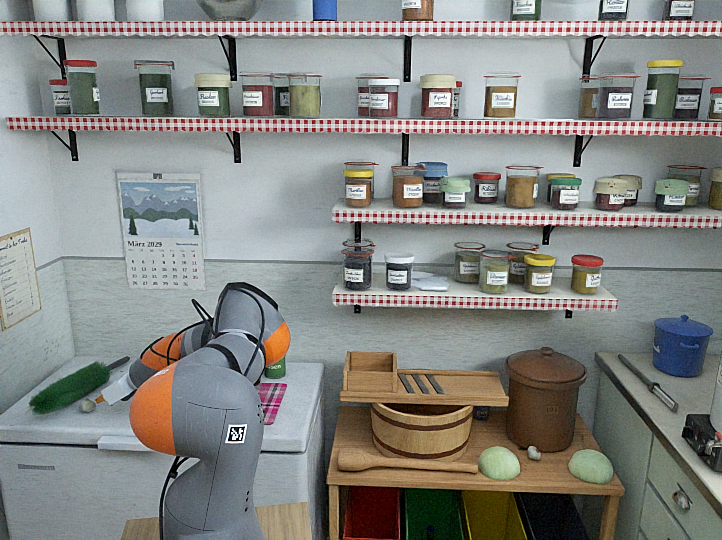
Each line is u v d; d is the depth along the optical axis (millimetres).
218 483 1081
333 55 2014
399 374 2152
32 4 2021
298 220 2174
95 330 2333
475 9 1952
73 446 1771
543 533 2322
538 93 2012
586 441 2118
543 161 2071
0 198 1896
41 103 2108
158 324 2312
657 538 1765
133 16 1834
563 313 2214
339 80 2035
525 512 2170
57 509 1827
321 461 2157
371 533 2363
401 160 2096
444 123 1802
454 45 1985
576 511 2178
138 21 1772
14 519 1845
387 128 1815
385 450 2013
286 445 1719
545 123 1786
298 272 2225
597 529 2260
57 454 1773
